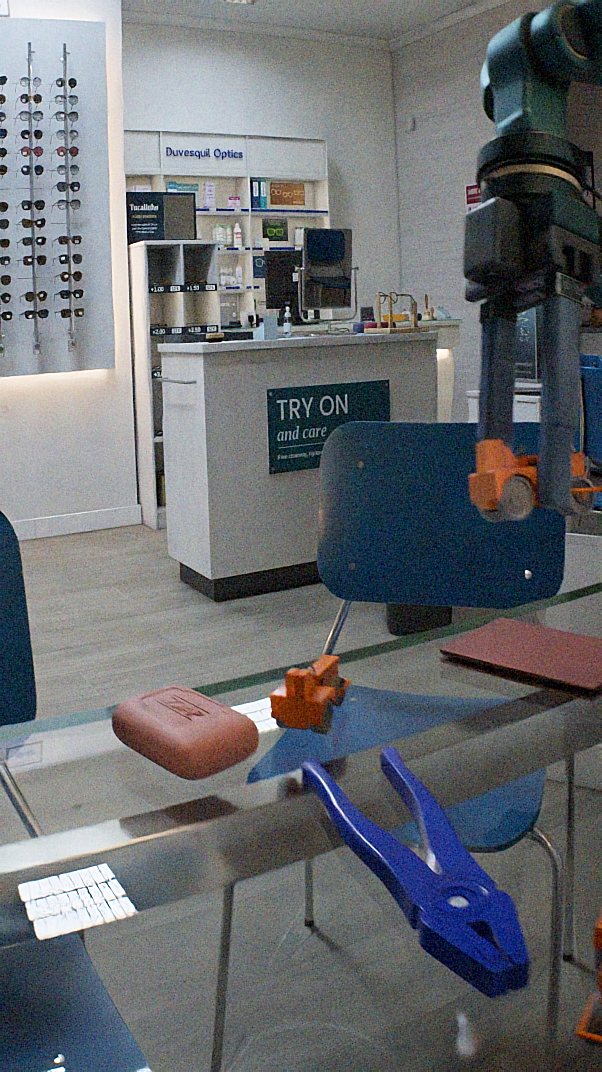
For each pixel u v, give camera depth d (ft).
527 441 4.620
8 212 15.573
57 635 11.157
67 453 16.661
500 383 1.728
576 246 1.584
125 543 15.844
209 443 12.000
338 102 27.135
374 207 27.939
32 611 12.152
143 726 1.840
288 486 12.567
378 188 27.962
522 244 1.632
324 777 1.672
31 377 16.268
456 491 4.760
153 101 24.553
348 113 27.315
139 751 1.850
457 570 4.721
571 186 1.638
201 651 10.448
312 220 26.955
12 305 15.730
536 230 1.609
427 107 26.513
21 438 16.261
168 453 13.250
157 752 1.790
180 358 12.582
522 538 4.570
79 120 16.006
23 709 3.180
